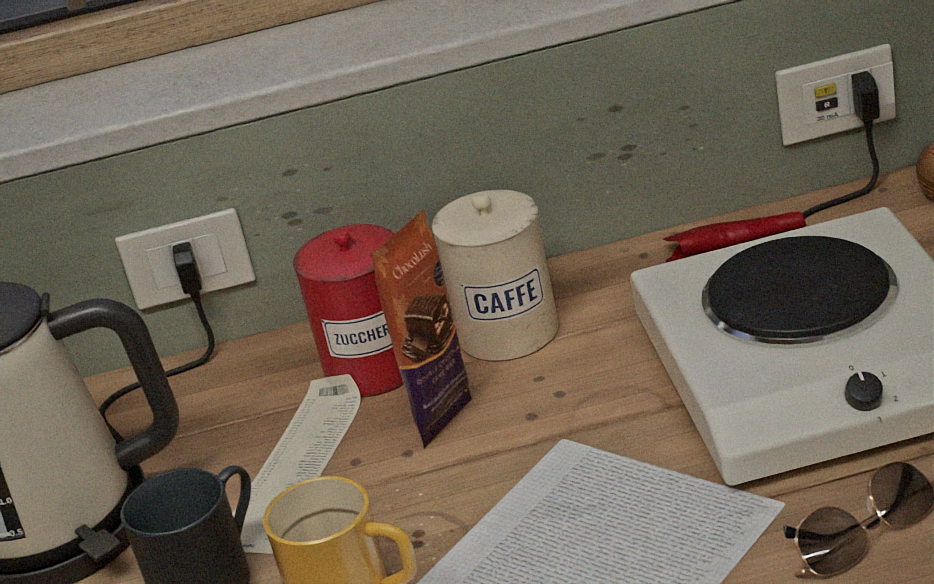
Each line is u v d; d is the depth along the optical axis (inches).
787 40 68.44
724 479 56.05
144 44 69.83
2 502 57.32
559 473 58.86
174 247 67.27
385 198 68.51
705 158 70.23
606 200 70.32
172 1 69.46
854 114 70.16
